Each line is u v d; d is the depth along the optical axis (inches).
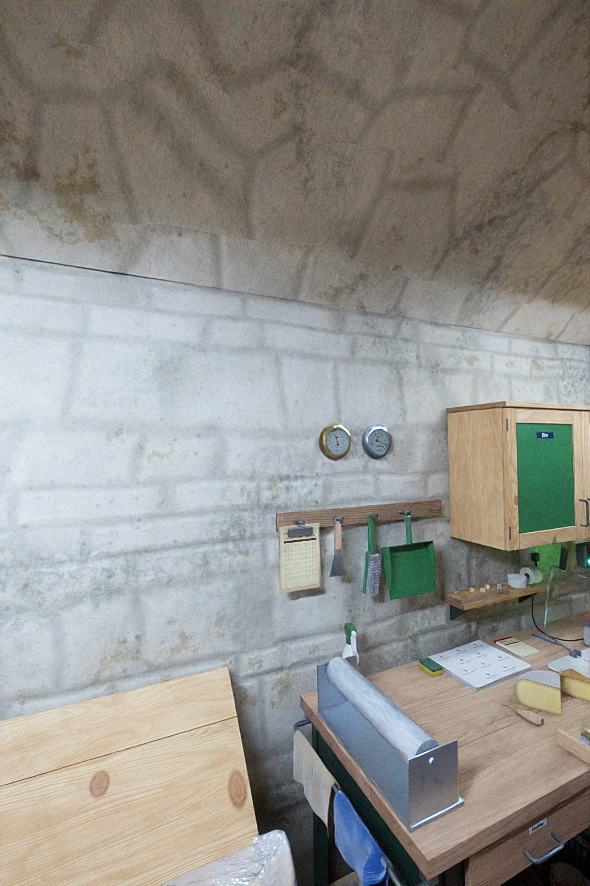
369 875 37.72
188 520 54.81
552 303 79.26
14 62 35.57
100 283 51.24
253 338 59.26
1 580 46.13
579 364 92.14
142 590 52.20
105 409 50.83
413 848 37.08
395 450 69.59
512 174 55.64
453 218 59.04
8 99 37.37
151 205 47.27
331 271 60.33
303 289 61.18
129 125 41.04
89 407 50.11
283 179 48.80
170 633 53.53
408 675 64.15
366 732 50.77
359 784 45.16
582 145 54.28
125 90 38.86
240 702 57.19
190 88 39.87
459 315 74.39
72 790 42.33
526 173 55.99
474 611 76.11
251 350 59.09
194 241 51.62
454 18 39.96
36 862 38.14
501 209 59.82
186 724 49.28
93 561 50.09
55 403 48.70
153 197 46.71
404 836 38.22
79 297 50.15
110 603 50.71
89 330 50.45
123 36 35.87
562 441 69.19
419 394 72.27
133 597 51.76
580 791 45.03
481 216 59.99
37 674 47.31
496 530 64.83
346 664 54.06
